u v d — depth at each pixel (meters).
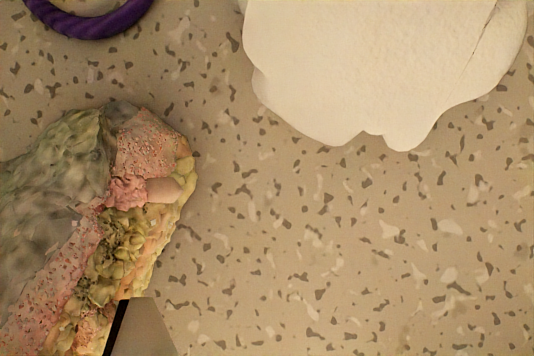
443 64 0.115
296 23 0.116
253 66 0.151
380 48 0.116
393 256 0.152
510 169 0.148
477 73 0.115
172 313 0.158
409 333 0.153
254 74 0.125
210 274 0.156
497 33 0.111
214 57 0.152
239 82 0.152
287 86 0.122
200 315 0.157
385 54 0.116
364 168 0.151
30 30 0.155
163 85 0.153
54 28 0.151
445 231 0.150
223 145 0.153
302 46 0.118
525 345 0.151
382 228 0.151
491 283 0.150
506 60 0.113
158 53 0.153
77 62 0.155
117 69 0.154
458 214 0.150
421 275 0.151
